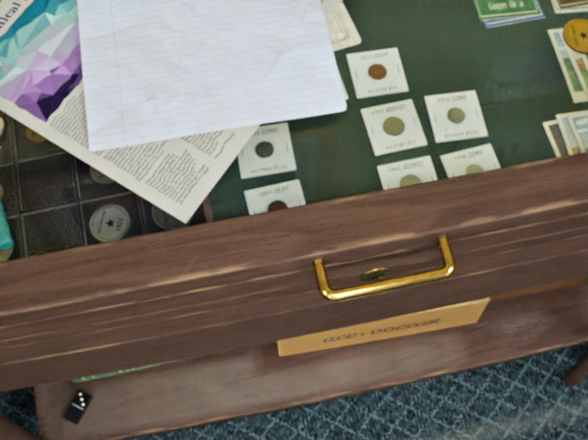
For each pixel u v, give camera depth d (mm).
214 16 794
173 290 698
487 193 714
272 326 828
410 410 1544
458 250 748
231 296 736
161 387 1303
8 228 699
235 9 797
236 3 800
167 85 764
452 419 1536
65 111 758
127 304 706
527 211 708
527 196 713
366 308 836
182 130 747
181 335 799
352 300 807
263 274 706
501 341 1328
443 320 1298
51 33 792
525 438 1520
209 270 688
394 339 1331
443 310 1254
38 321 701
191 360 1320
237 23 791
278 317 808
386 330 1293
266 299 759
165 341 806
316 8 798
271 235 700
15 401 1552
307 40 783
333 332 1257
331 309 818
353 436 1526
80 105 760
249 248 696
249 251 695
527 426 1529
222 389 1301
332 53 778
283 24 790
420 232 701
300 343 1278
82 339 758
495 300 1355
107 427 1278
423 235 702
